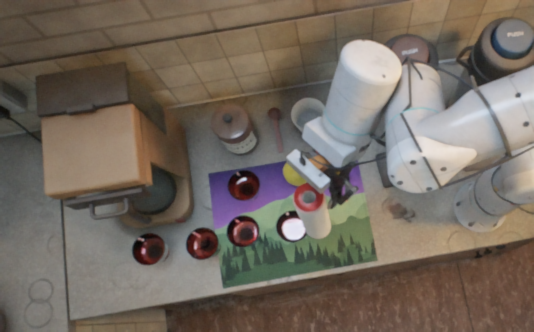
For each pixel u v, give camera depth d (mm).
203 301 2135
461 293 2128
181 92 1278
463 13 1150
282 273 1244
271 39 1116
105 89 963
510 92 570
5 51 1004
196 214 1281
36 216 1285
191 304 2133
